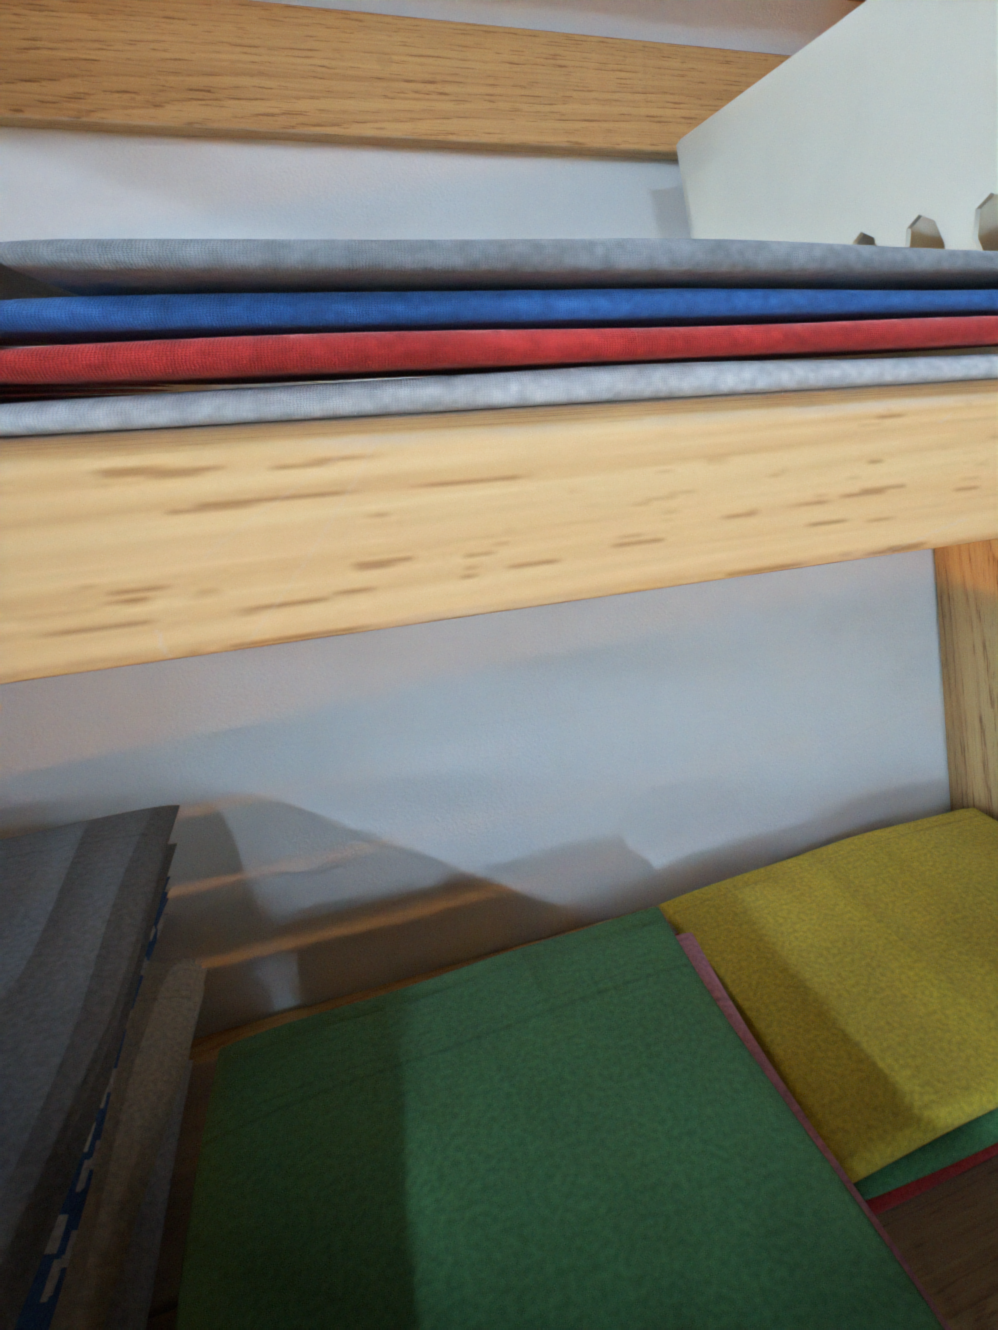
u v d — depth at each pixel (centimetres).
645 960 32.8
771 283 13.9
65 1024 23.4
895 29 25.9
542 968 32.6
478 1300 20.8
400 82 43.2
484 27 44.9
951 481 9.6
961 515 9.6
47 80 37.7
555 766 45.9
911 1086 30.6
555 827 45.7
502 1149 24.8
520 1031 29.5
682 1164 24.3
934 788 54.4
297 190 43.1
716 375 12.3
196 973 35.2
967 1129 30.2
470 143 44.6
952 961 36.9
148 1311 26.9
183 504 6.8
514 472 7.8
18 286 23.2
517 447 7.8
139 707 39.2
